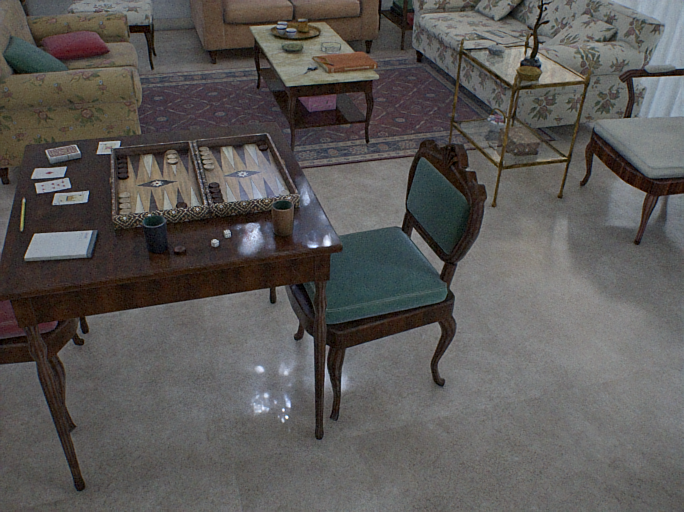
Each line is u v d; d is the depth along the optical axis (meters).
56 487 1.908
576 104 3.836
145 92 4.487
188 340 2.441
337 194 3.383
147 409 2.160
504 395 2.247
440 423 2.138
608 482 1.964
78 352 2.375
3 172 3.342
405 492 1.920
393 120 4.180
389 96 4.526
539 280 2.802
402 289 1.977
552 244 3.037
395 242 2.182
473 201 1.866
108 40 4.116
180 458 2.002
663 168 2.860
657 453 2.057
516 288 2.751
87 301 1.554
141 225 1.689
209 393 2.224
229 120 4.123
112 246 1.612
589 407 2.210
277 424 2.120
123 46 4.025
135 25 4.652
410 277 2.021
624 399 2.244
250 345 2.426
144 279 1.534
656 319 2.603
